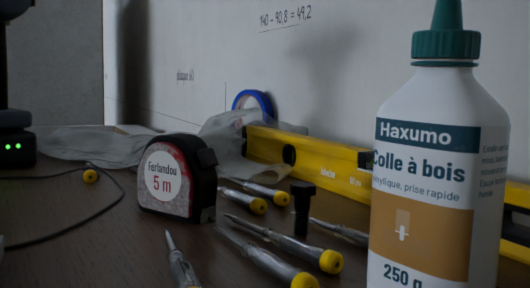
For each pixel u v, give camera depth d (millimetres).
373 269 264
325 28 694
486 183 224
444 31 230
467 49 231
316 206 469
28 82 1476
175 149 397
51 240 354
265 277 300
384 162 253
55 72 1506
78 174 583
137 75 1773
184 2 1260
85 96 1553
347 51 650
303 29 747
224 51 1031
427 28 523
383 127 253
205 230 387
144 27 1654
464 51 230
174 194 402
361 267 320
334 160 526
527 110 424
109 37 2267
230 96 1010
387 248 254
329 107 692
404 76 557
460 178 222
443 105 228
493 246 235
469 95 226
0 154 598
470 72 238
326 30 692
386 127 251
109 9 2242
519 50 429
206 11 1119
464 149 220
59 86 1516
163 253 335
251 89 854
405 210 244
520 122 430
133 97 1846
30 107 1488
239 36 960
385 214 254
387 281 255
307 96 743
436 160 228
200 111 1178
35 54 1475
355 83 637
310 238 375
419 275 239
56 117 1523
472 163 221
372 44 604
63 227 384
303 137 590
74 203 455
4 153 601
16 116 611
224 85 1037
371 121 611
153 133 1325
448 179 225
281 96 816
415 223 239
